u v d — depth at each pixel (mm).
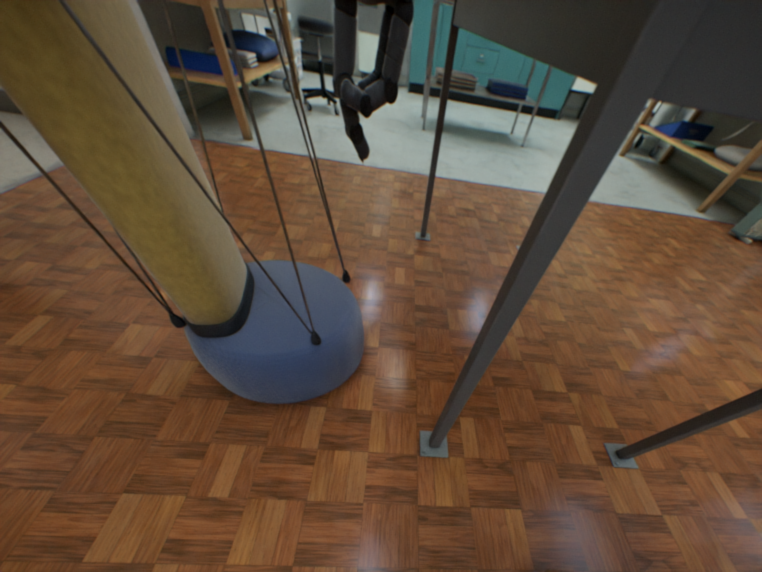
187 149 485
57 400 684
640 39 152
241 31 2210
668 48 154
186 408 715
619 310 1246
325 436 718
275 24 3352
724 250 1833
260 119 2218
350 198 1573
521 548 622
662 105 3254
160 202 416
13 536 523
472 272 1276
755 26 151
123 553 529
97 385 721
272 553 558
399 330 987
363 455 701
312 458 680
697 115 2804
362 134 375
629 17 159
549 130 3443
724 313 1349
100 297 899
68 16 286
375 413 777
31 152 1413
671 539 676
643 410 911
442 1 2059
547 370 964
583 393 922
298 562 555
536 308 1173
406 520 625
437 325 1029
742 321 1326
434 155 1117
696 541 681
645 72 162
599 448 803
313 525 596
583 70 206
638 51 155
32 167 1327
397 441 736
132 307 892
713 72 165
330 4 3178
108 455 626
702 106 177
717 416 560
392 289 1123
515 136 3012
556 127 3618
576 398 905
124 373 751
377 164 1953
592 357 1034
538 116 3926
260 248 1174
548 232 242
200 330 604
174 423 688
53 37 280
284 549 565
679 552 660
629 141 2988
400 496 654
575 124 3932
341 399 789
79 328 818
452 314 1078
